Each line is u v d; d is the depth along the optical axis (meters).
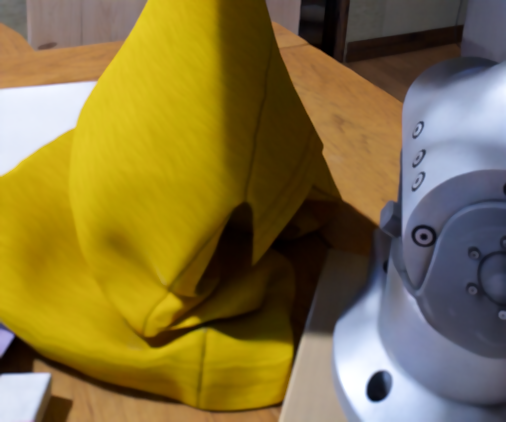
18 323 0.320
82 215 0.353
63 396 0.308
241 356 0.317
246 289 0.346
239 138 0.319
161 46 0.335
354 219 0.443
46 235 0.362
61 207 0.375
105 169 0.348
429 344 0.272
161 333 0.337
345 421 0.285
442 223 0.231
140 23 0.357
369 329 0.306
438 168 0.236
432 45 2.981
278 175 0.337
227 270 0.367
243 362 0.315
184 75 0.324
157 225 0.328
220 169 0.318
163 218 0.326
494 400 0.274
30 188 0.378
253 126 0.324
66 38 1.959
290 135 0.356
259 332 0.332
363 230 0.433
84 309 0.331
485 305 0.222
